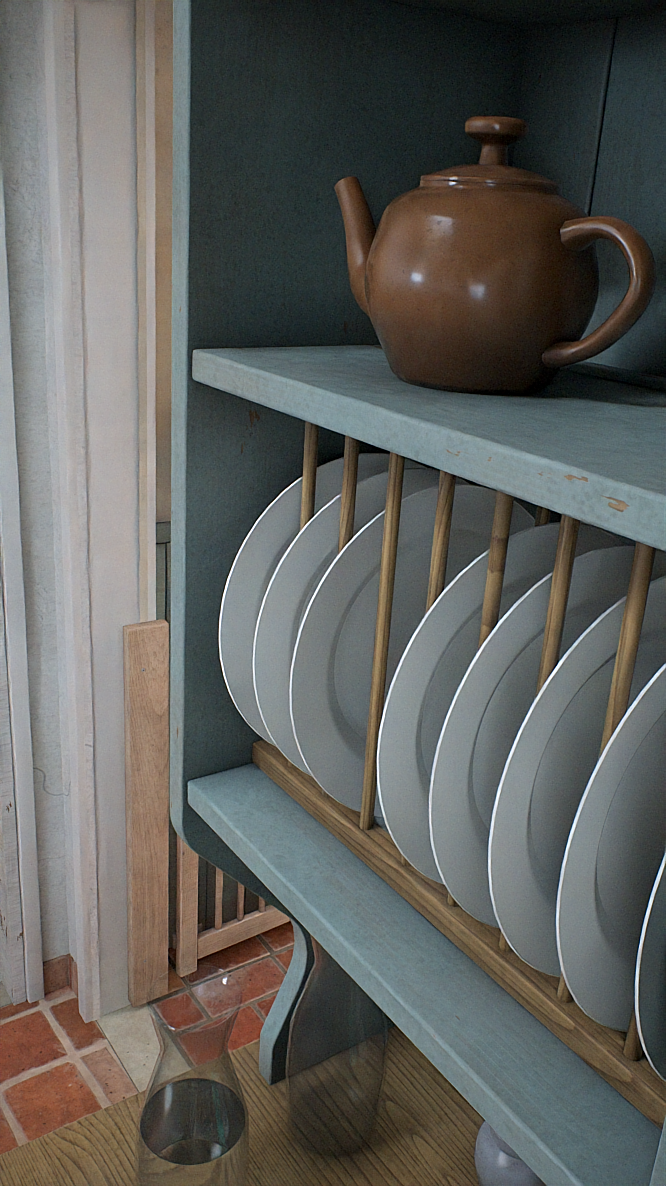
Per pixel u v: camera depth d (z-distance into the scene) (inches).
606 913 22.10
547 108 30.49
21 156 68.98
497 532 22.73
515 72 30.91
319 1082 40.41
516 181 22.16
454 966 25.35
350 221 26.48
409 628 30.04
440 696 25.91
